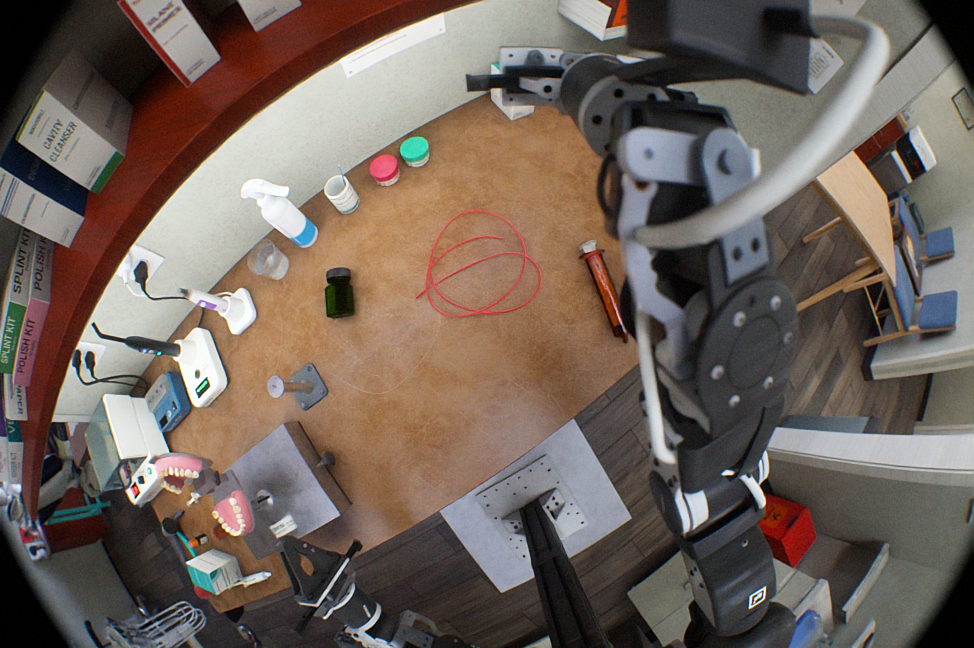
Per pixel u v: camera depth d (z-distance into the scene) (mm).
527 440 481
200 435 468
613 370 498
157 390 430
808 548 801
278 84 139
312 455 453
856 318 1424
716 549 181
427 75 466
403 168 555
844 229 1546
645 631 1128
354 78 385
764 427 143
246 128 329
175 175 130
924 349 772
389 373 496
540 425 484
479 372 497
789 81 60
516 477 843
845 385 1345
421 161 544
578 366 499
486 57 495
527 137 568
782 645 112
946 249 687
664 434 168
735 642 137
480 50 471
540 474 845
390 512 458
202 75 134
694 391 156
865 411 1307
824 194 813
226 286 518
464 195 545
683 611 785
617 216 130
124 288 323
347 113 439
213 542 427
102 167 109
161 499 433
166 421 430
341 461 471
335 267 524
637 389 1357
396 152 562
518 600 1187
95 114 80
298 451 425
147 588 1001
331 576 291
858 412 1308
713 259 104
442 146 564
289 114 365
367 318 510
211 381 454
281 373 493
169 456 255
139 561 1053
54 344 98
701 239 76
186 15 82
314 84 349
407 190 547
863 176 771
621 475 1294
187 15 83
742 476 165
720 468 156
